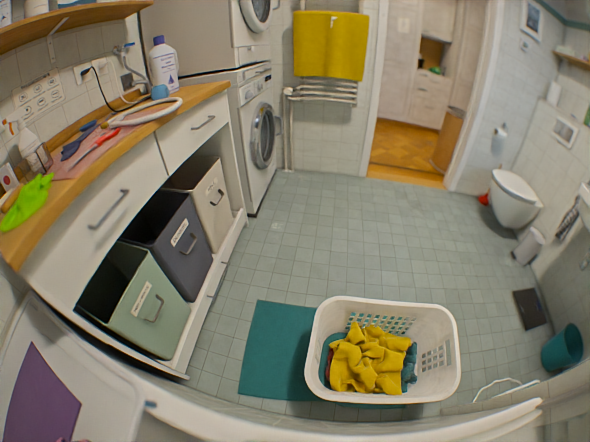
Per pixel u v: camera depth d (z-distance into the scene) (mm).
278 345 912
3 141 245
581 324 476
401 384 719
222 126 993
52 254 250
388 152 2265
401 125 2968
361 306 811
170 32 724
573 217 684
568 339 522
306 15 1000
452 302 1021
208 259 1094
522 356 681
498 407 335
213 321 989
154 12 633
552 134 851
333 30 1039
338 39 1073
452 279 1130
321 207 1595
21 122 266
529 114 1056
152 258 662
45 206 230
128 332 522
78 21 320
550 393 179
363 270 1212
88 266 347
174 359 697
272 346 908
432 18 1849
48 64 323
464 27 1654
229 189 1265
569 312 615
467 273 1149
